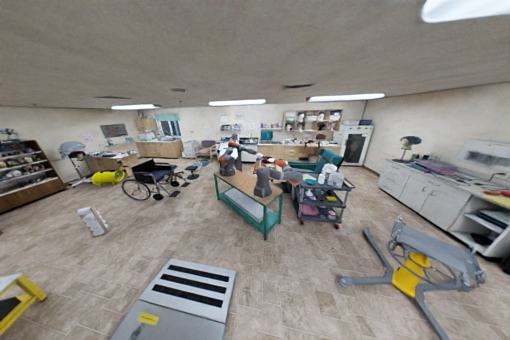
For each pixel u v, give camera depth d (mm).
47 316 1019
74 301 1098
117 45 474
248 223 1822
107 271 1305
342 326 929
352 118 3564
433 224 1711
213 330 888
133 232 1736
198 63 663
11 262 1415
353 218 1853
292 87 1310
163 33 413
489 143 1507
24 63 601
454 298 1048
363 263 1306
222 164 3085
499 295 1057
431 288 1056
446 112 1880
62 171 2951
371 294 1085
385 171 2324
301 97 2388
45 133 2718
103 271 1306
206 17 351
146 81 974
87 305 1072
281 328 928
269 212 1828
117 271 1302
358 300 1053
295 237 1598
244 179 1934
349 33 444
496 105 1473
